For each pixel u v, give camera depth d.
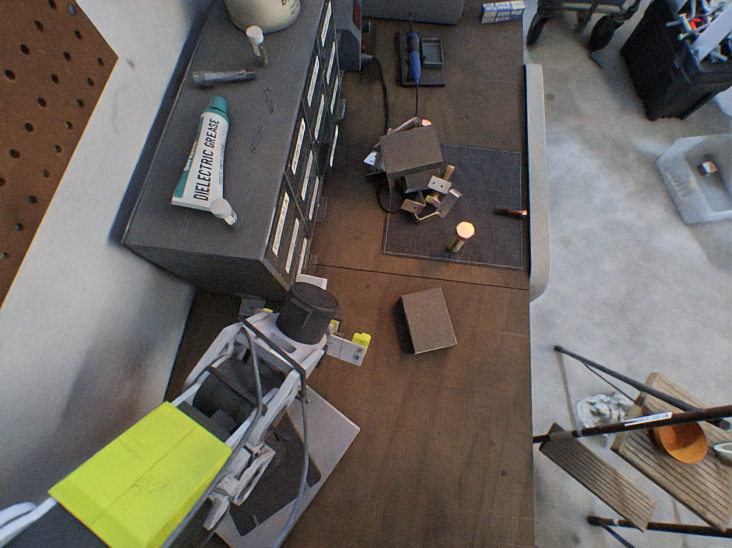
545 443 1.101
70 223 0.330
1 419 0.289
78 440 0.370
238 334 0.305
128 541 0.185
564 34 2.015
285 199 0.413
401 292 0.566
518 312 0.556
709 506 0.833
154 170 0.387
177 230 0.364
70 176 0.324
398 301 0.561
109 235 0.379
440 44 0.715
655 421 0.765
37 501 0.331
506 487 0.478
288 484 0.460
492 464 0.487
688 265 1.563
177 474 0.218
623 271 1.553
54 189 0.286
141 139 0.409
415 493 0.476
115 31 0.355
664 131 1.798
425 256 0.585
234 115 0.412
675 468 0.857
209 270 0.418
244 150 0.396
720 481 0.849
